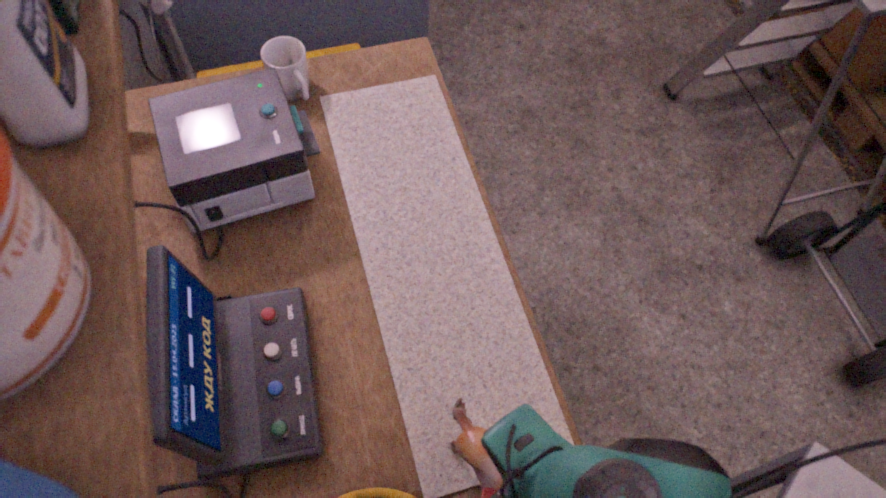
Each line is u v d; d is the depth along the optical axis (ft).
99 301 1.404
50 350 1.296
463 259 3.774
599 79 8.452
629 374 6.562
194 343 2.952
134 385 1.319
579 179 7.686
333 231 3.843
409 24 7.891
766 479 1.801
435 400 3.374
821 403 6.487
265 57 4.150
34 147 1.572
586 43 8.754
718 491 1.923
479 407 3.365
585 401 6.415
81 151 1.589
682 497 1.845
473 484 3.183
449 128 4.230
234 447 3.117
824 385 6.577
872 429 6.379
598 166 7.786
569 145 7.921
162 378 2.606
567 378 6.520
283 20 7.330
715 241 7.342
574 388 6.474
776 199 6.922
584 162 7.807
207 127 3.569
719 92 8.415
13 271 1.121
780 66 8.244
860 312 6.981
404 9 7.676
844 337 6.836
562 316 6.840
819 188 7.742
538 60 8.576
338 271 3.719
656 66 8.596
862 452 6.269
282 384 3.270
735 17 9.093
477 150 7.838
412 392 3.390
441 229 3.865
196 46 7.301
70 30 1.757
